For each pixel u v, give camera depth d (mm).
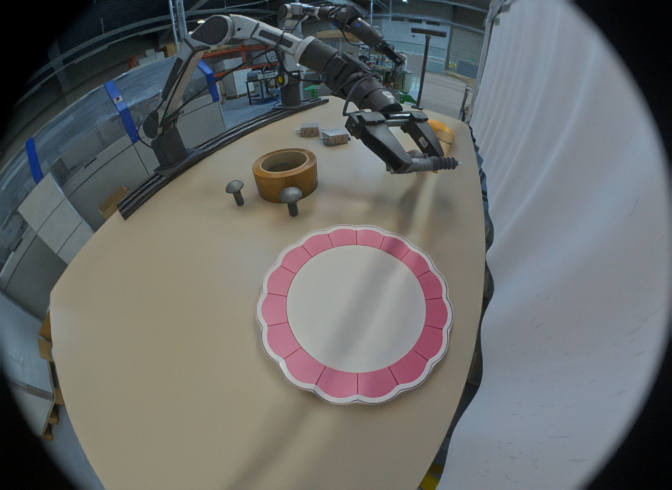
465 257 243
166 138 343
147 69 1057
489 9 1756
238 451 111
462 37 4041
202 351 170
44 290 576
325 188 335
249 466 102
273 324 181
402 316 190
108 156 984
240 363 167
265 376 161
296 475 101
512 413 75
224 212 304
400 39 5443
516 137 229
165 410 122
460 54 4725
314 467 107
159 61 1040
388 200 315
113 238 280
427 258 225
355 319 190
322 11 301
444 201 318
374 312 194
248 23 170
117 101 822
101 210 1069
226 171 394
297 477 99
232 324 192
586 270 60
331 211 297
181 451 97
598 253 51
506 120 277
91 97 671
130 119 1009
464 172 395
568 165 89
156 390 133
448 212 300
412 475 95
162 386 138
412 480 91
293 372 153
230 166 408
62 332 133
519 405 75
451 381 150
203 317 194
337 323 188
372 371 156
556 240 108
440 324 176
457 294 210
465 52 4526
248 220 289
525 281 137
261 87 3946
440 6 3276
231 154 453
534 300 109
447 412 131
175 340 174
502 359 128
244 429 126
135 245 264
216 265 239
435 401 140
